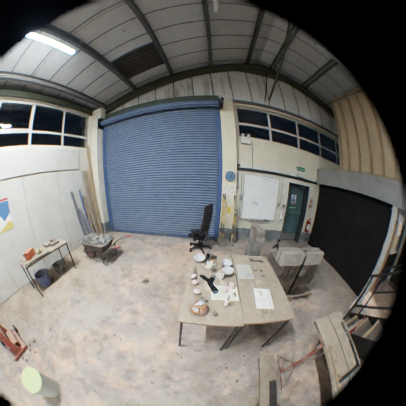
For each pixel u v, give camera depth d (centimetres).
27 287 175.3
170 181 382.9
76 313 158.6
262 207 341.9
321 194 245.2
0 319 68.4
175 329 151.7
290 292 152.1
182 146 338.7
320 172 221.5
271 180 307.1
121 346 122.0
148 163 379.4
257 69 157.8
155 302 200.0
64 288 205.5
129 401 51.9
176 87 272.0
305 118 181.2
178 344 129.2
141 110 301.4
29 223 205.3
